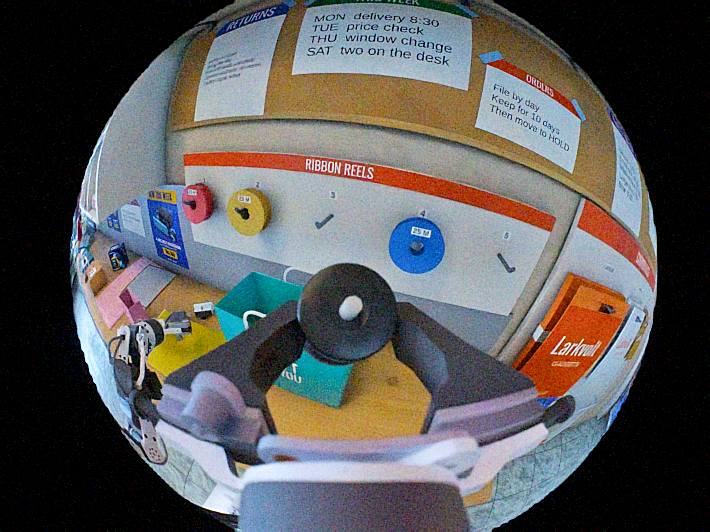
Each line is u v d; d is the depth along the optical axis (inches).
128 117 8.76
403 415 16.25
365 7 8.60
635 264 11.40
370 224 16.81
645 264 10.21
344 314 4.38
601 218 11.70
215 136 16.07
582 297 13.08
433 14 8.11
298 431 14.04
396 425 15.47
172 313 18.85
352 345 4.40
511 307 17.74
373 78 11.96
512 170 13.35
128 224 24.38
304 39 10.72
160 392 10.24
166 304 21.03
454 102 11.76
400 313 4.83
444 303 19.39
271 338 3.87
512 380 2.73
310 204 16.94
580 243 13.43
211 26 8.22
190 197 16.74
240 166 16.26
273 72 12.41
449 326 20.55
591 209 11.79
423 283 18.37
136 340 9.54
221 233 20.13
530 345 17.92
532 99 9.92
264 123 15.04
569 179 11.84
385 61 11.14
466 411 2.36
